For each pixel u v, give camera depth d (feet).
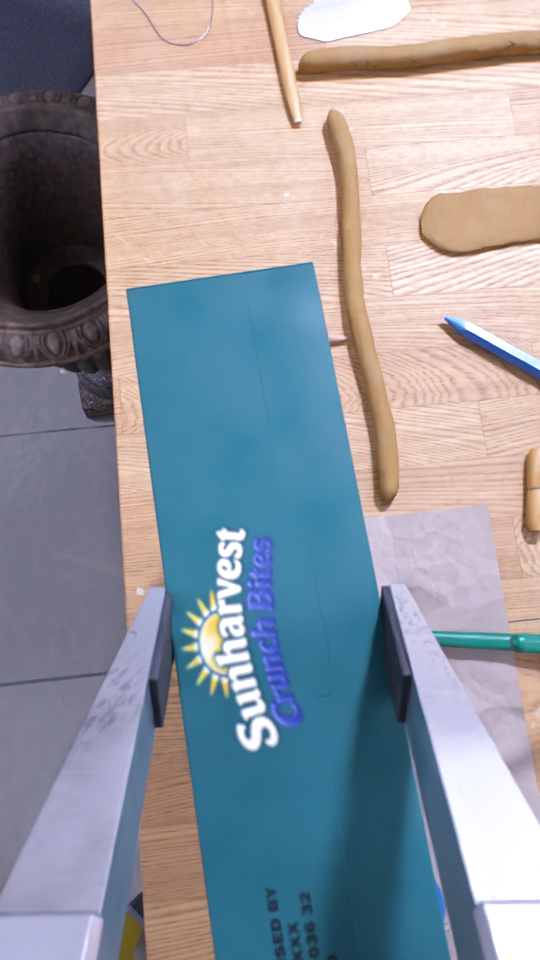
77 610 4.102
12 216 3.090
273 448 0.600
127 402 1.639
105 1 1.885
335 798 0.541
